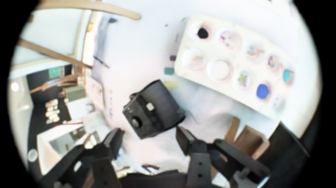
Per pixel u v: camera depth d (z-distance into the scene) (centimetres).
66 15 9.5
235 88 11.0
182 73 14.3
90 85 35.7
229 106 13.1
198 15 10.2
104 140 6.8
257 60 8.5
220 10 9.1
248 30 7.4
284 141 10.7
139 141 27.0
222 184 5.3
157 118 14.8
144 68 19.0
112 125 33.7
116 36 21.0
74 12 11.6
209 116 15.2
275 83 7.1
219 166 5.3
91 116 30.6
